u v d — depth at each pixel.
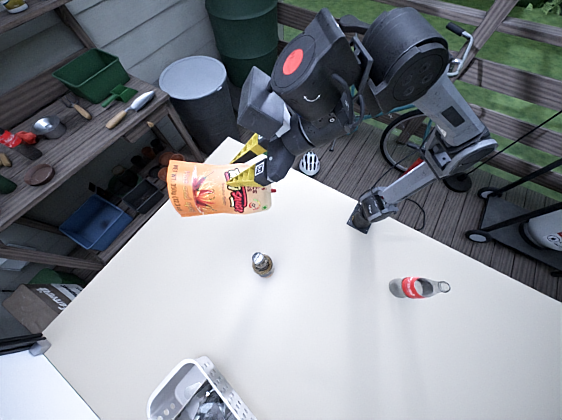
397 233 0.710
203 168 0.370
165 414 0.526
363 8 3.414
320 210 0.754
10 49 0.934
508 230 1.504
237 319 0.612
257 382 0.548
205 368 0.507
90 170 1.452
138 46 1.328
